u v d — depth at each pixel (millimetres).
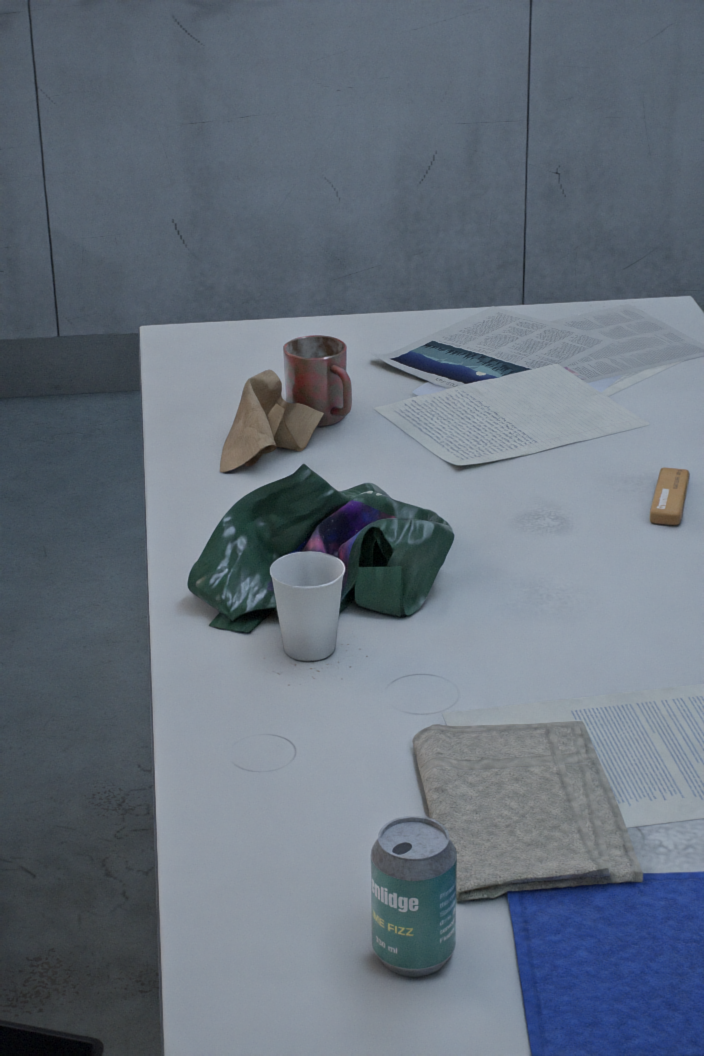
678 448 2380
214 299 4357
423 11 4115
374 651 1967
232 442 2373
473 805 1702
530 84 4212
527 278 4414
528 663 1942
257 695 1897
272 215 4283
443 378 2579
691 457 2357
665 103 4263
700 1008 1485
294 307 4386
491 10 4130
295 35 4110
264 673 1933
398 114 4210
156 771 1786
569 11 4148
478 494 2277
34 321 4336
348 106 4191
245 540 2075
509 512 2235
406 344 2692
